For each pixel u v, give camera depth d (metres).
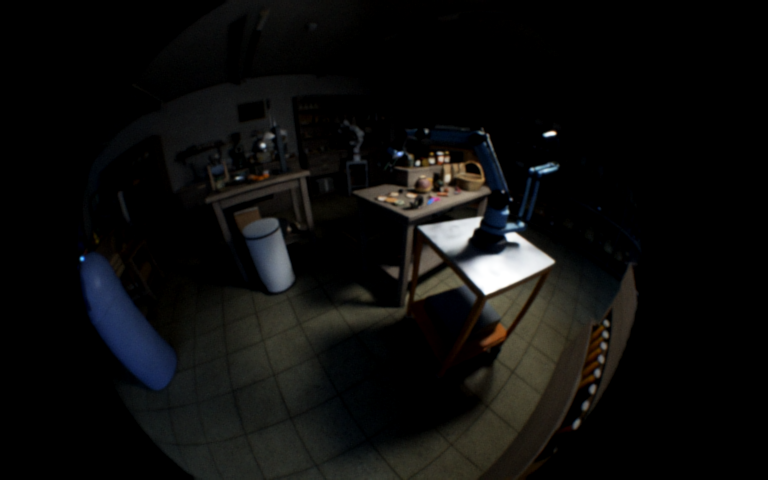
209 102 2.199
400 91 3.795
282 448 0.644
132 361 0.558
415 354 1.114
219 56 1.251
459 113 2.971
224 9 0.372
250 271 1.923
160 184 2.282
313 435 0.725
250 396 0.880
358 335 1.267
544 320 1.125
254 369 1.037
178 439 0.461
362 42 1.756
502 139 4.203
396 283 1.680
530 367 0.861
